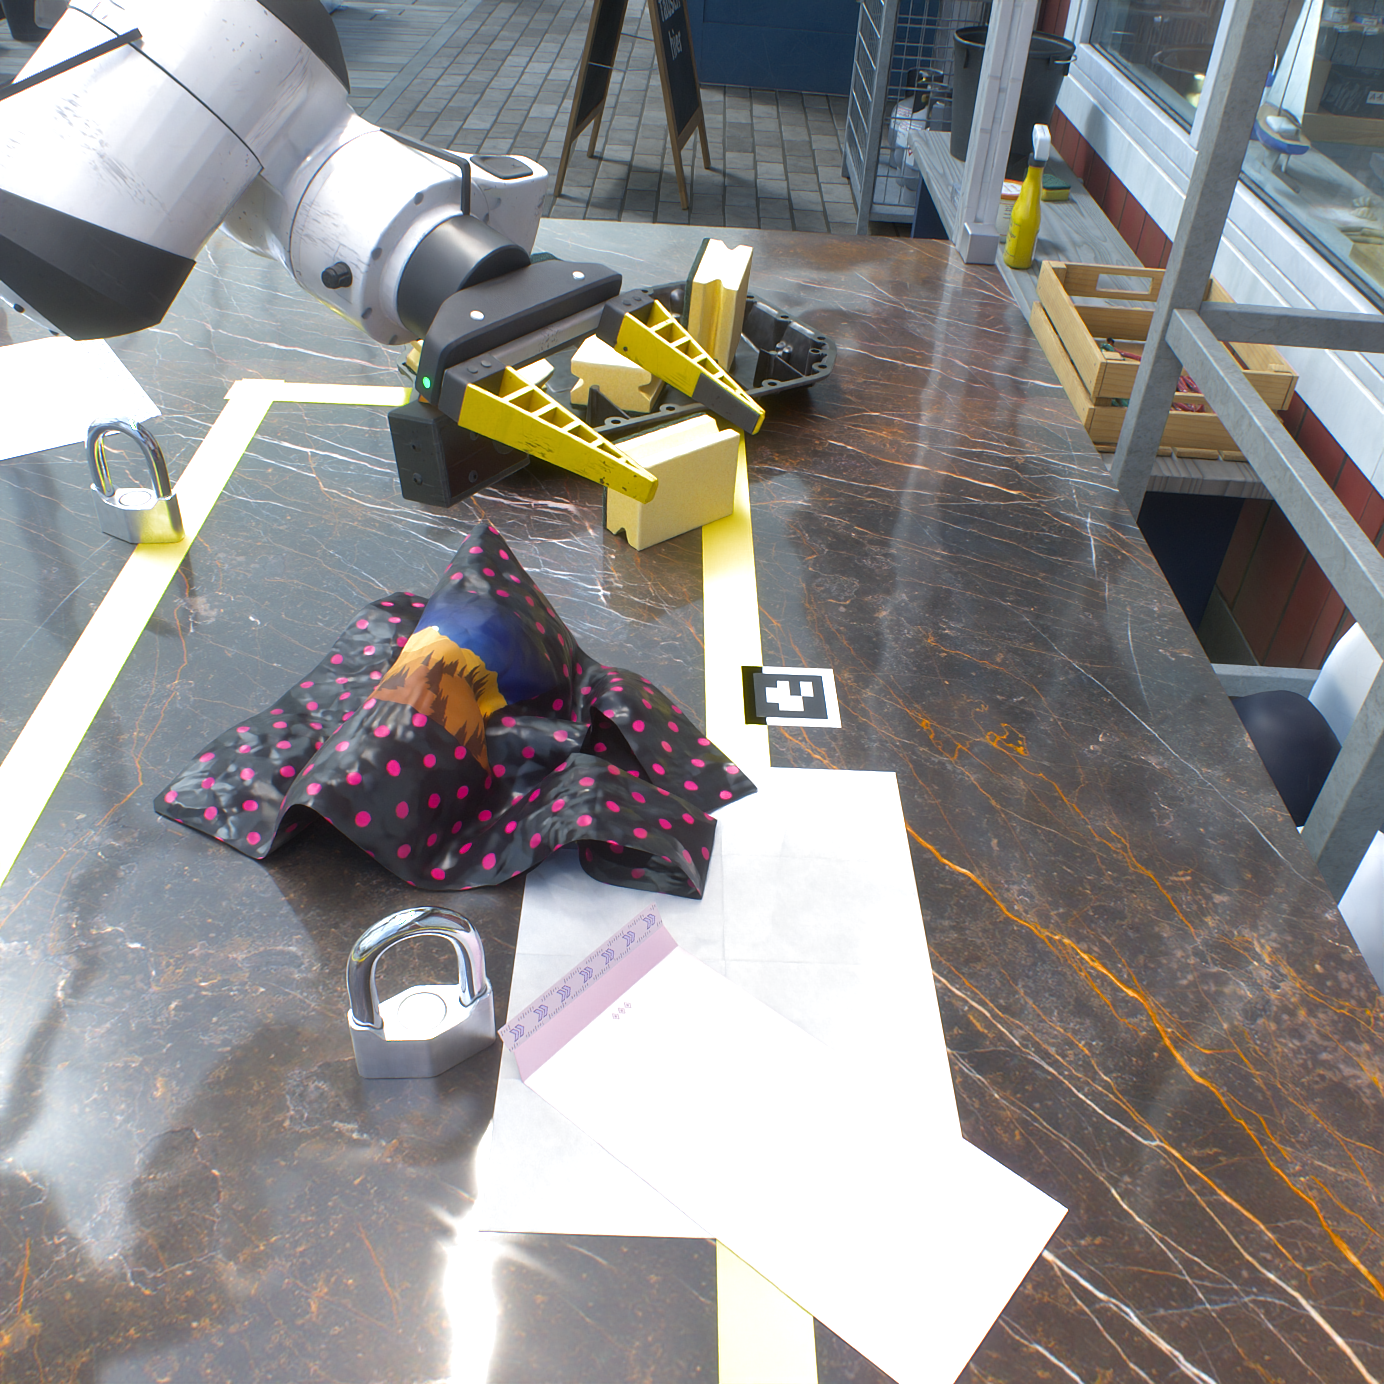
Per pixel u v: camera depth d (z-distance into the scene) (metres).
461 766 0.681
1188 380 1.925
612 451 0.533
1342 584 0.801
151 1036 0.586
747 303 1.229
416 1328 0.488
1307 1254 0.530
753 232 1.520
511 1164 0.545
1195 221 1.065
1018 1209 0.539
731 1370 0.482
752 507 1.000
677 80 3.864
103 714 0.764
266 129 0.534
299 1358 0.476
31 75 0.475
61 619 0.837
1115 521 1.015
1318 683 1.246
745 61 5.159
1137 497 1.230
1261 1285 0.518
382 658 0.813
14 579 0.871
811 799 0.738
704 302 1.078
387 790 0.647
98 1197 0.522
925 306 1.360
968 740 0.789
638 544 0.936
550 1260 0.513
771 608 0.891
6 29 5.553
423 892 0.666
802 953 0.647
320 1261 0.507
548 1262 0.512
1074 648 0.873
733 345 1.128
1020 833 0.725
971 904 0.680
